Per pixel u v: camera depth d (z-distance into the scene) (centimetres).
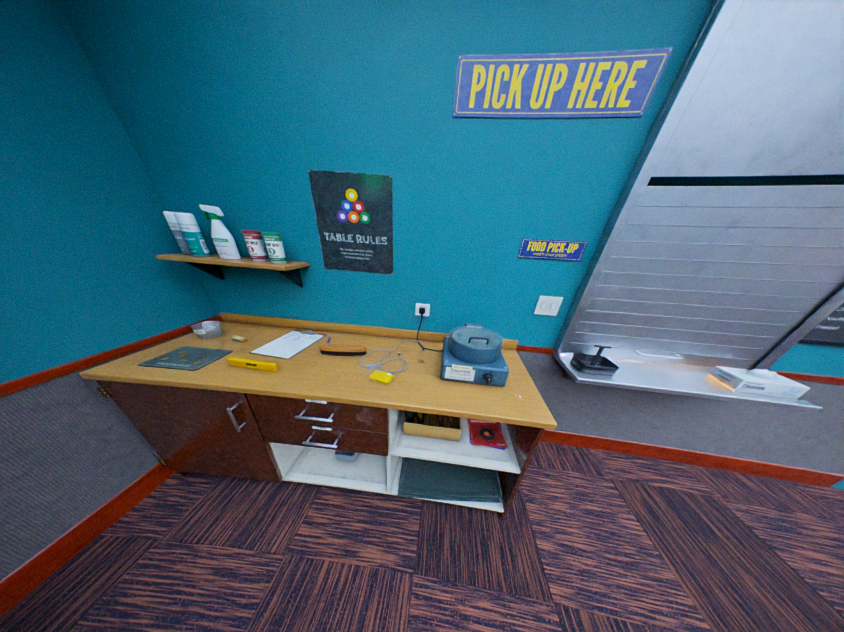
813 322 107.9
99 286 101.4
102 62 95.8
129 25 90.0
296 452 136.6
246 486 132.7
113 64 95.6
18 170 83.5
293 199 110.3
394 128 93.7
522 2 76.7
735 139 82.3
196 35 88.8
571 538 119.6
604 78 81.9
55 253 90.9
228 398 96.9
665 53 78.5
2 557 91.7
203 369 100.3
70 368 96.8
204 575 101.8
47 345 91.6
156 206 116.2
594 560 112.9
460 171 97.8
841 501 152.9
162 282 120.9
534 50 80.7
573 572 108.5
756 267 100.7
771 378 109.8
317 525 117.5
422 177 100.3
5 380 85.2
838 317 110.5
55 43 89.6
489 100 86.8
